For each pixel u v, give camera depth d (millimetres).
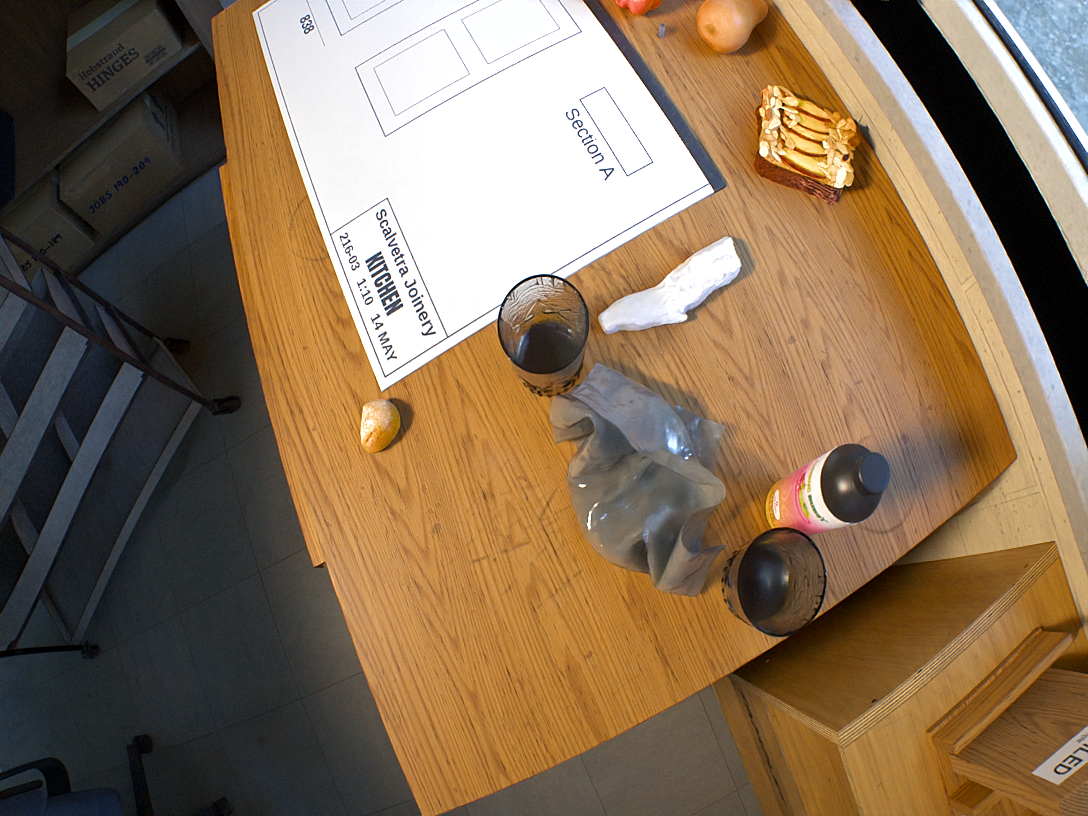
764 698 830
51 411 994
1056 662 528
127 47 1210
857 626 832
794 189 680
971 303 614
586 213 680
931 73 575
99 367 1250
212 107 1730
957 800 484
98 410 1136
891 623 743
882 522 599
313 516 632
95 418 1136
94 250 1659
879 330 641
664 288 639
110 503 1440
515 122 709
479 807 1359
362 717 1416
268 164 726
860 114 684
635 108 705
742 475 618
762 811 1249
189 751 1402
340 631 1462
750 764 1276
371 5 767
